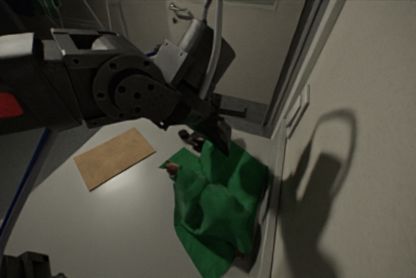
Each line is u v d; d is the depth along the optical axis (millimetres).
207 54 177
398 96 132
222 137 448
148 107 158
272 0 1277
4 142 1752
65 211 447
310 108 348
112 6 1740
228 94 1792
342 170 176
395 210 107
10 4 2087
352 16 271
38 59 109
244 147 589
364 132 159
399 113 126
